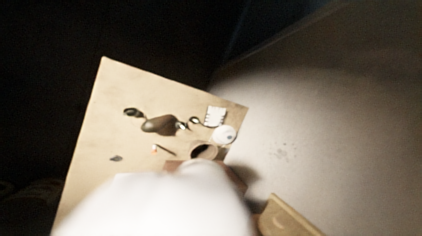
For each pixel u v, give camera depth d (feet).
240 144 1.724
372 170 0.696
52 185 2.692
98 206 0.223
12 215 2.235
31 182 2.743
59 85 2.470
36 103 2.409
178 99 1.295
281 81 1.458
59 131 2.684
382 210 0.630
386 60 0.785
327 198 0.814
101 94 1.004
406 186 0.596
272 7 4.038
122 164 1.249
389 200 0.622
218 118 1.494
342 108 0.896
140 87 1.109
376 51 0.839
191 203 0.230
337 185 0.794
